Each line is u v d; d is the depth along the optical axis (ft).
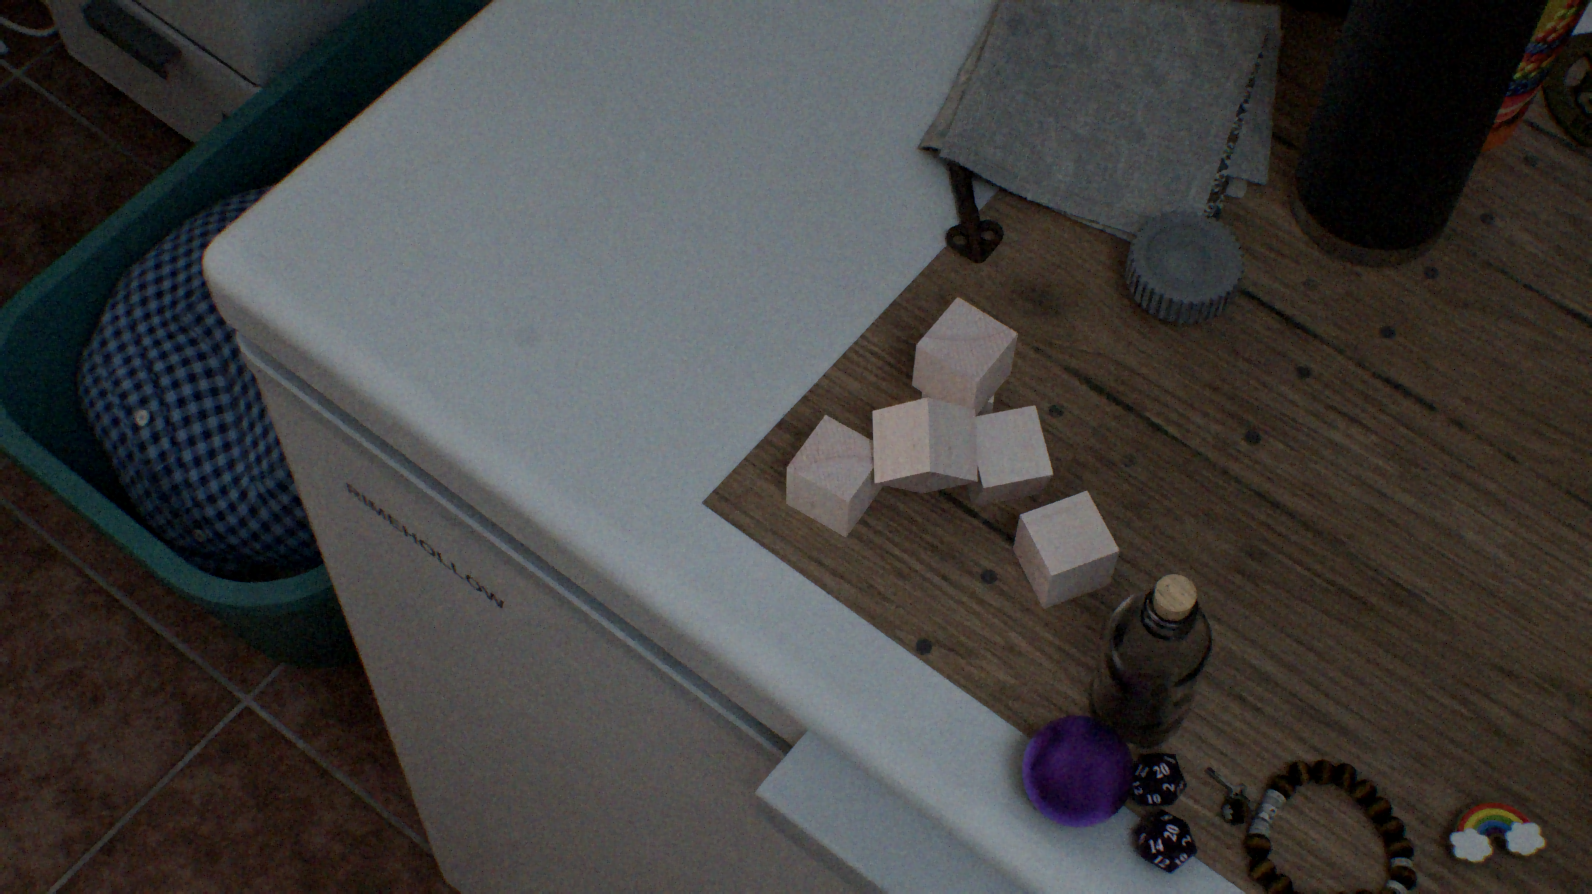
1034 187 3.253
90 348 5.489
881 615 2.904
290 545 5.331
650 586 2.933
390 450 3.278
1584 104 3.389
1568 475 3.046
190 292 5.458
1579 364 3.142
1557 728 2.849
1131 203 3.242
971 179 3.252
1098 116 3.311
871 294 3.169
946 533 2.970
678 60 3.382
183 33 6.033
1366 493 3.022
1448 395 3.108
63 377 5.601
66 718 5.776
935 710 2.838
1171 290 3.058
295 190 3.234
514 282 3.161
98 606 5.944
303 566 5.412
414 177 3.252
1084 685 2.861
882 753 2.817
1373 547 2.978
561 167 3.270
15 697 5.802
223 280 3.176
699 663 2.970
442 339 3.108
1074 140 3.286
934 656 2.875
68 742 5.742
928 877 2.778
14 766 5.703
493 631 3.569
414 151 3.277
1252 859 2.745
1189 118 3.314
